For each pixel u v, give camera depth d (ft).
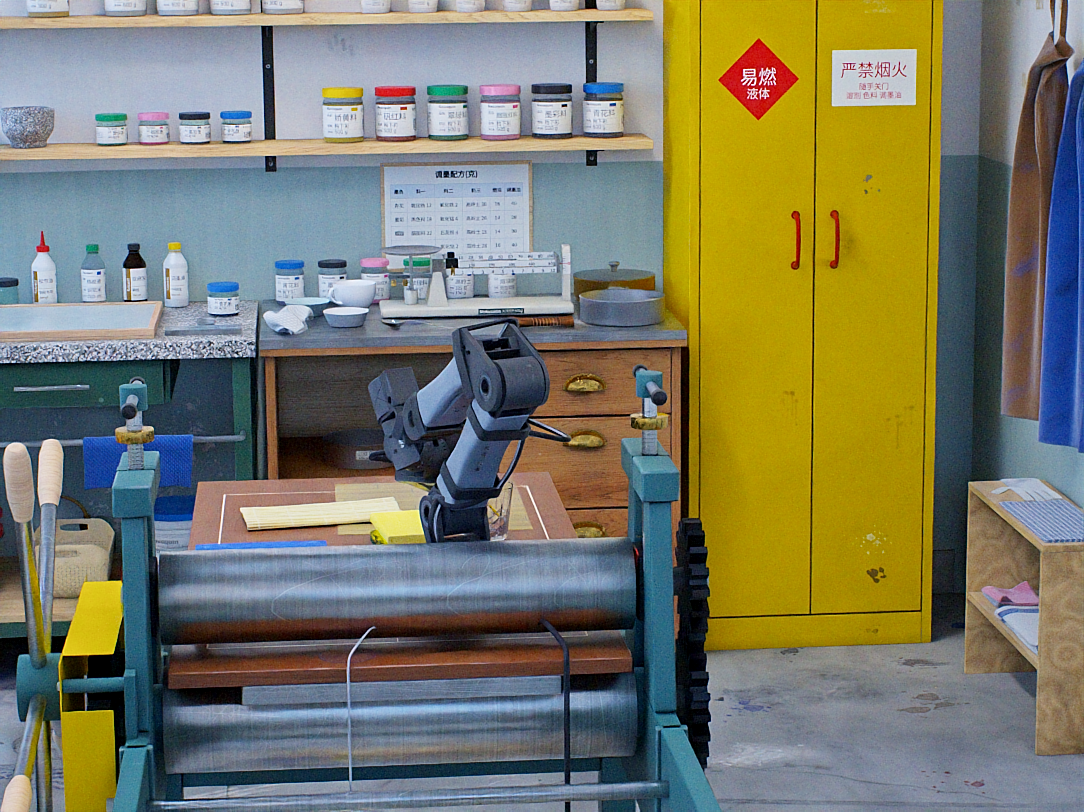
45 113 20.636
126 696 10.419
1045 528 18.432
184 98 21.180
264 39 21.135
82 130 21.152
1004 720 19.088
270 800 10.185
